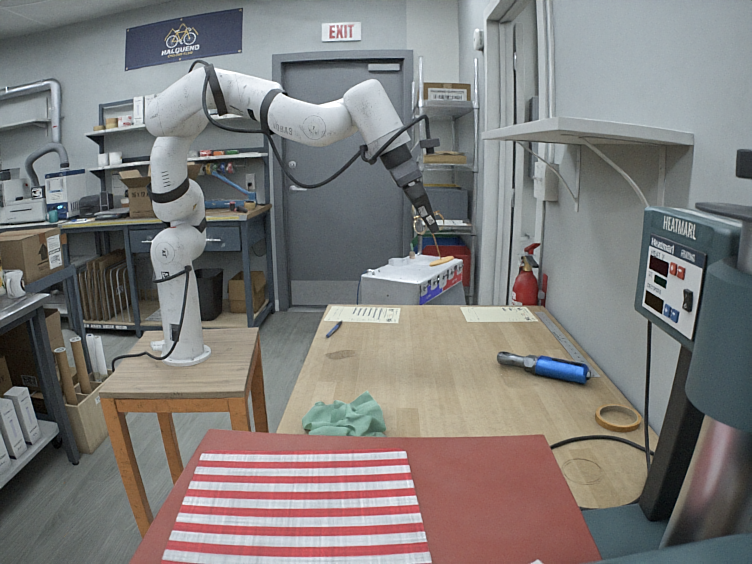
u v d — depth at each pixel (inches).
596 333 45.65
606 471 27.66
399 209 154.51
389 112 32.65
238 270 158.35
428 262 79.93
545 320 55.61
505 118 97.18
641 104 34.20
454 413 35.94
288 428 33.95
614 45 37.50
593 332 46.42
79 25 135.99
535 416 35.00
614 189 40.99
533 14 132.22
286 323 149.60
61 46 138.05
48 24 131.04
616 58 37.54
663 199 32.11
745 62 21.06
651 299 20.27
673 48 28.04
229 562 13.95
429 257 83.70
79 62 139.83
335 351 47.68
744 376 10.70
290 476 18.81
